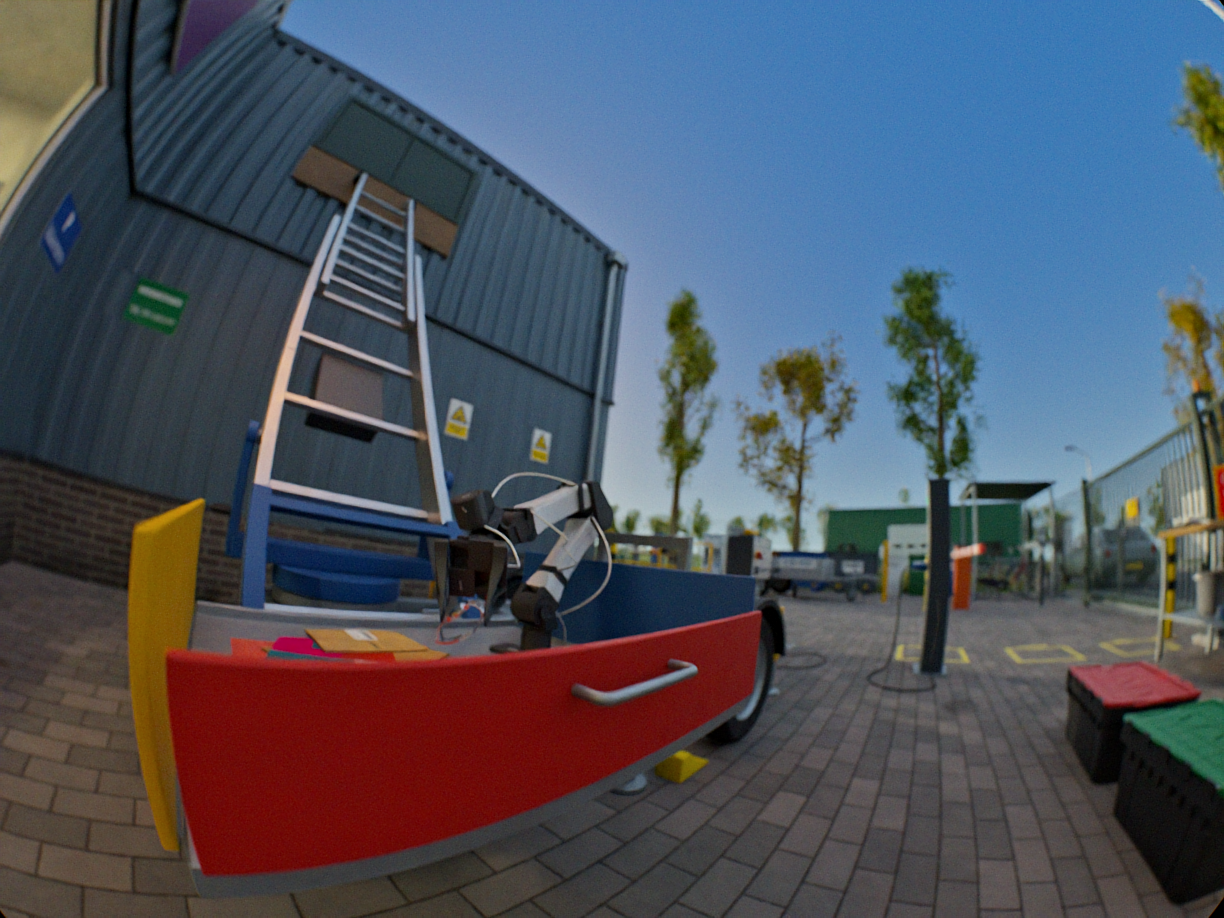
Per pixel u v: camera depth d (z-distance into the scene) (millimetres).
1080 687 766
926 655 2126
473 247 3522
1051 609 3838
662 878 632
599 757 355
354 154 2540
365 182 2641
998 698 1422
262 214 2076
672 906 537
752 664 656
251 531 721
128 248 1369
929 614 2194
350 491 2626
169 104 1107
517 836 751
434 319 3216
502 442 3686
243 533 927
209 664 142
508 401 3766
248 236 2002
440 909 457
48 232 643
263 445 894
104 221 1126
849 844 675
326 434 2518
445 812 228
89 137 607
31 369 841
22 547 829
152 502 1583
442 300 3243
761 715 1687
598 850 731
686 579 824
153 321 1580
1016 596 6038
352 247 2650
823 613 5421
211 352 1901
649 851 735
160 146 1318
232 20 1029
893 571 8375
